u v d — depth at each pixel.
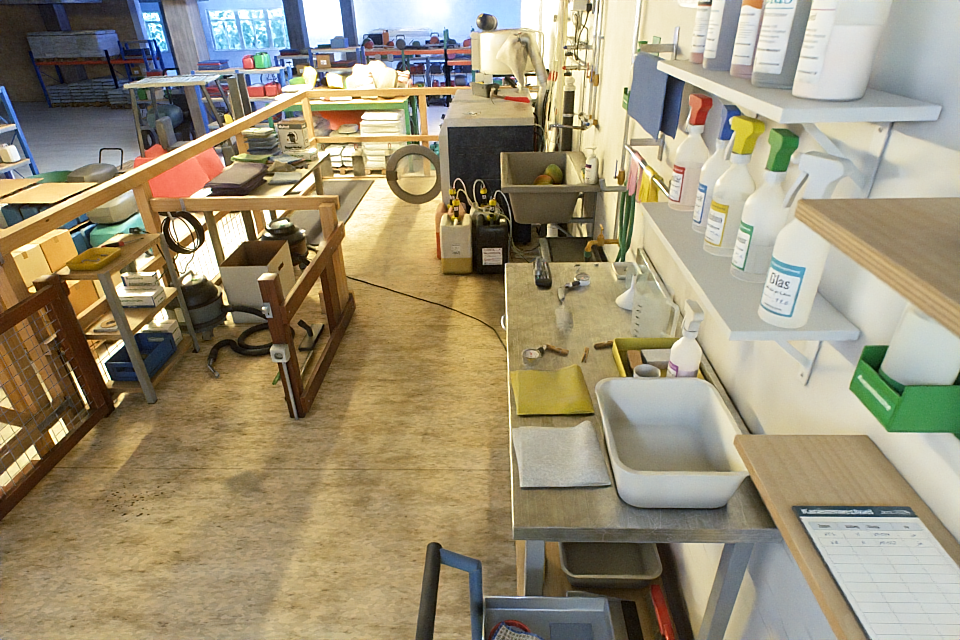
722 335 1.414
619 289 2.002
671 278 1.829
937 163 0.720
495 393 2.933
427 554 0.994
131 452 2.606
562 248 2.993
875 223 0.469
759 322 0.900
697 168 1.309
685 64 1.186
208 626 1.867
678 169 1.328
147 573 2.047
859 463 0.805
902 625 0.594
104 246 2.778
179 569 2.059
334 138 6.349
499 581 1.987
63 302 2.548
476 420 2.748
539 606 1.085
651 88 1.575
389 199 5.839
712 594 1.287
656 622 1.675
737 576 1.212
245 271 3.461
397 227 5.113
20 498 2.296
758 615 1.224
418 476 2.434
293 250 4.161
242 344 3.344
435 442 2.618
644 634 1.669
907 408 0.665
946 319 0.355
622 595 1.779
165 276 3.548
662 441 1.311
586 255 2.625
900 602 0.616
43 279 2.476
